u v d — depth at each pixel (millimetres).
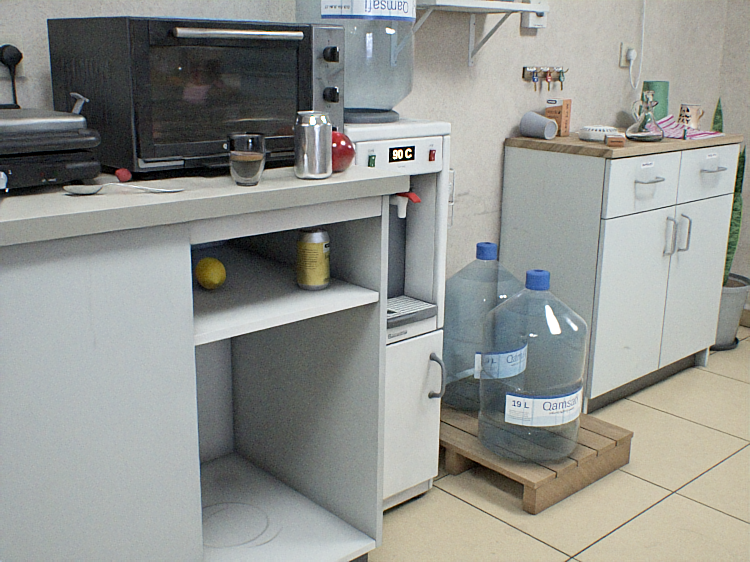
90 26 1450
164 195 1314
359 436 1786
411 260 2100
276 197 1391
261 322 1484
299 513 1904
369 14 1787
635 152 2498
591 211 2506
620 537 2046
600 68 2989
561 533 2059
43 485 1243
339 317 1771
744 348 3382
